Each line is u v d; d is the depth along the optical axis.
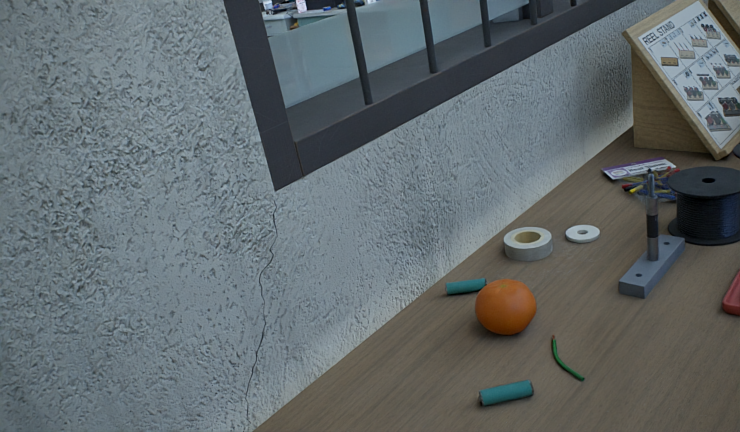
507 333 0.701
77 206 0.529
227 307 0.649
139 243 0.572
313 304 0.734
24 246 0.504
